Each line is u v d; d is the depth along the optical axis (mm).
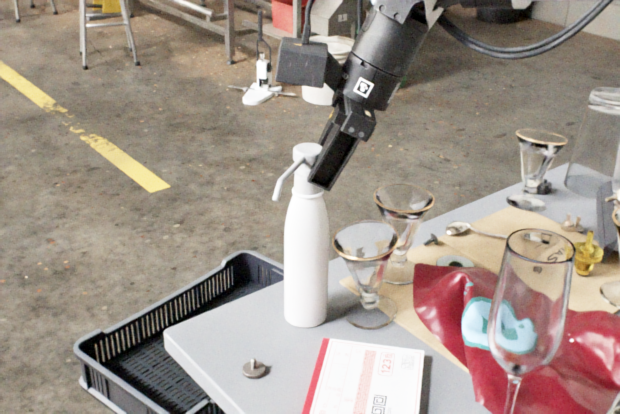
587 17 608
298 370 762
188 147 3044
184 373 1835
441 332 803
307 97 3537
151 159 2933
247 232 2449
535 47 639
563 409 709
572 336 806
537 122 3379
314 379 734
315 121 3328
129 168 2855
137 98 3535
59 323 2000
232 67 3986
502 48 660
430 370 767
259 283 2151
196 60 4081
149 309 1901
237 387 738
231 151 3019
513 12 4907
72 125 3222
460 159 3001
